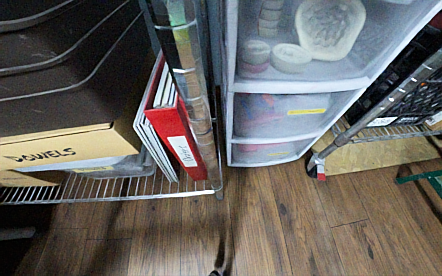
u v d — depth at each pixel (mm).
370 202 528
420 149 655
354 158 626
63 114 138
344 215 506
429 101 315
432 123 401
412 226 475
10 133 148
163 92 190
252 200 537
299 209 520
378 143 671
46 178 342
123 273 405
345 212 511
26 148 165
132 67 198
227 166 608
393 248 440
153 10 62
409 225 477
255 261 436
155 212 508
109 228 472
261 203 532
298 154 595
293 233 478
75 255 420
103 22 131
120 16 164
